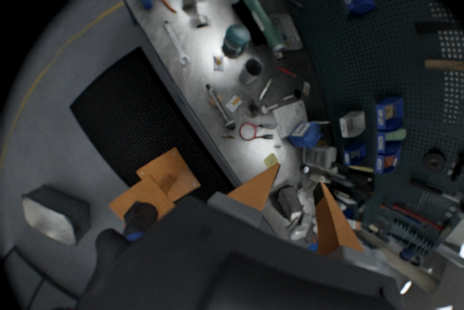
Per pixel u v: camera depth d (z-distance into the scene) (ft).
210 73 1.302
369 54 0.991
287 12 1.197
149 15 0.628
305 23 1.281
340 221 0.310
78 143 2.202
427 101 0.750
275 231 2.884
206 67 1.251
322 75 1.815
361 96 1.528
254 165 2.049
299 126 1.996
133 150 3.215
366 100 1.505
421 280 5.087
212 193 4.926
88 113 2.100
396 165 1.527
